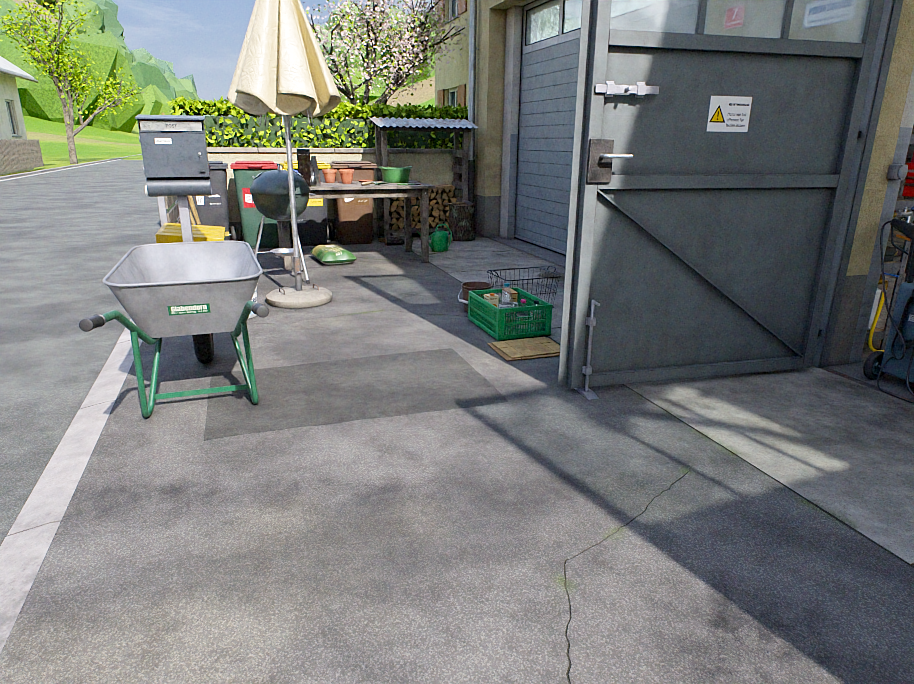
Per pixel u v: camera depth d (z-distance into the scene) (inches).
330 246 244.83
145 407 102.69
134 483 85.14
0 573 68.14
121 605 62.86
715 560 70.62
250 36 154.89
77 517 77.41
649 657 57.21
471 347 142.76
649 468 90.35
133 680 54.21
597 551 71.91
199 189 151.50
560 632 59.96
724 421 105.90
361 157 297.23
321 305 177.73
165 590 65.01
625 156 102.66
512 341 145.16
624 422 105.25
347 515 78.43
